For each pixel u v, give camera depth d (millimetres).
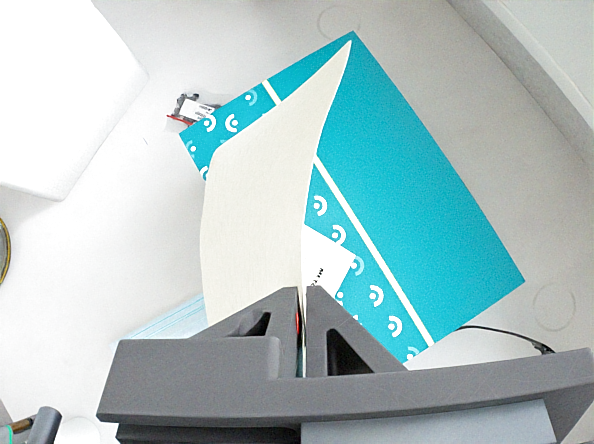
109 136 522
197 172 503
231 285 259
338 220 359
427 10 505
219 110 383
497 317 447
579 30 281
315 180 365
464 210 350
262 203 232
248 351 77
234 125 379
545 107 468
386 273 349
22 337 496
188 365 76
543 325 440
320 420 68
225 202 296
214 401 70
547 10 298
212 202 314
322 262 346
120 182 511
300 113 259
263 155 276
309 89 279
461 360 444
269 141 281
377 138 365
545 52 332
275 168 238
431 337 338
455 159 476
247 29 524
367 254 352
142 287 490
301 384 71
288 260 155
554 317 440
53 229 512
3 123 359
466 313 338
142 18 543
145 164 511
